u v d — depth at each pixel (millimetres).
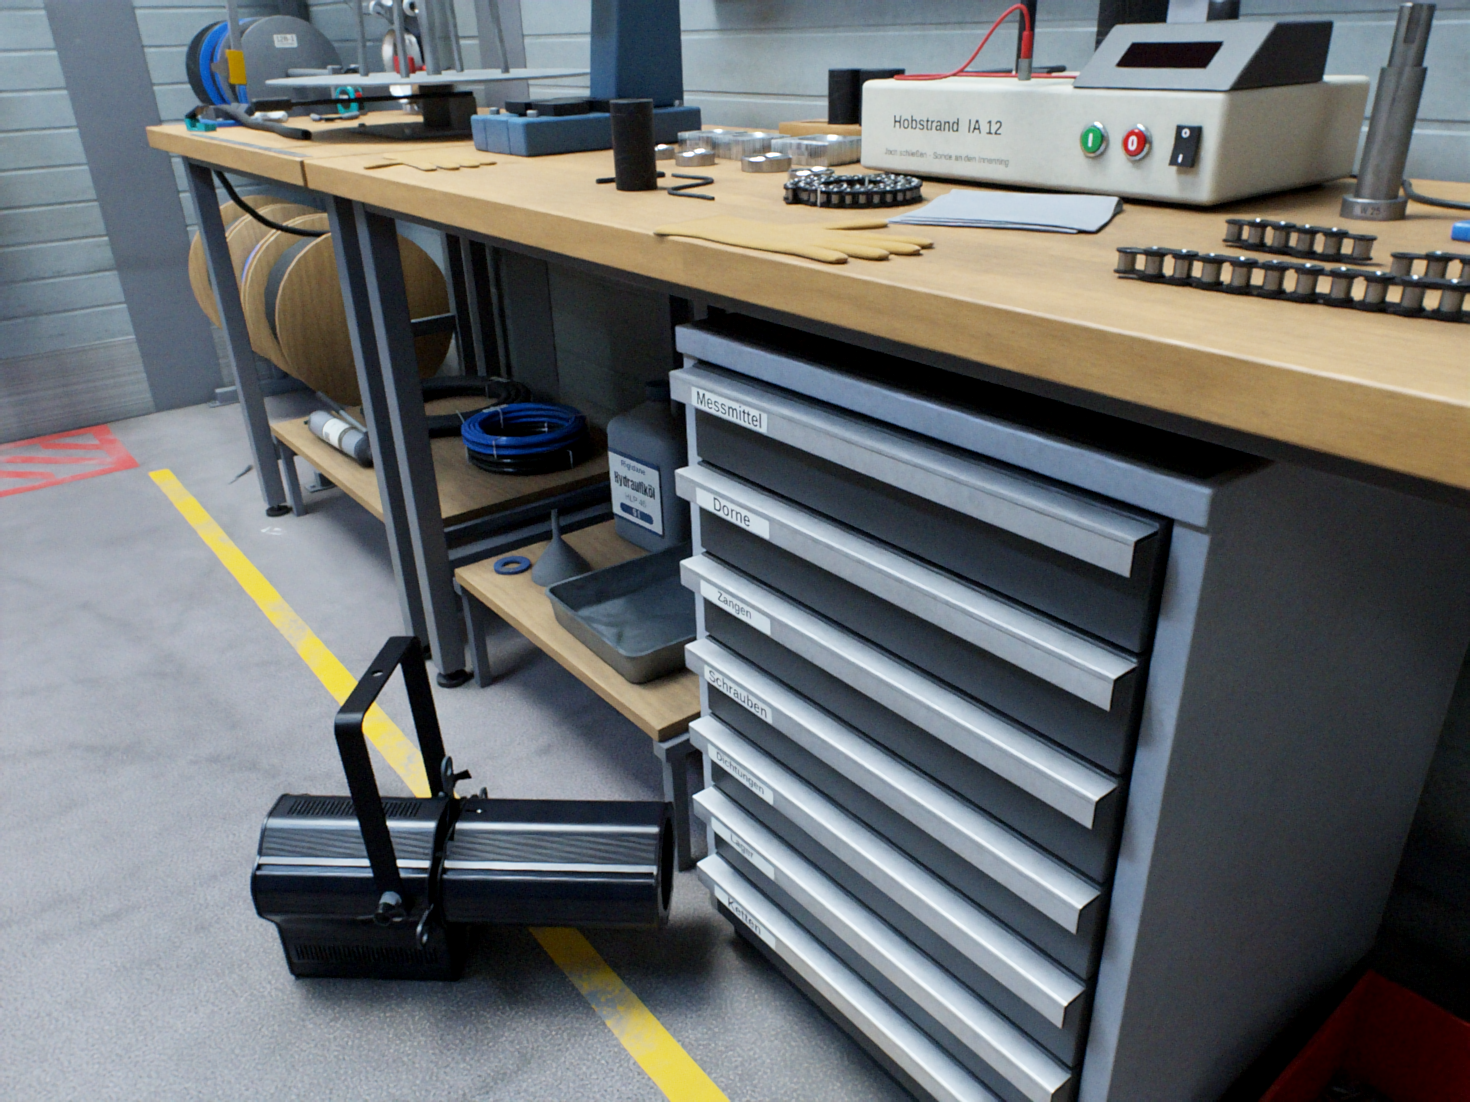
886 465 824
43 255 3151
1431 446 494
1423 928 1350
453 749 1793
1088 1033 922
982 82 1111
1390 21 1097
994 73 1247
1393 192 891
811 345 950
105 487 2899
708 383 986
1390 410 503
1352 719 955
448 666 1943
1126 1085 910
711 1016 1294
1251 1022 1078
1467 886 1217
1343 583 831
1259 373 547
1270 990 1082
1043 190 1106
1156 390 596
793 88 1792
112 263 3264
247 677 2012
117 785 1728
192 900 1491
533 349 2810
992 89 1079
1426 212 927
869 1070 1222
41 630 2195
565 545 1794
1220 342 574
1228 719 780
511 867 1248
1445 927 1327
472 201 1188
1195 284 700
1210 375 568
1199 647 709
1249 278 665
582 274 2508
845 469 904
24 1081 1236
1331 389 522
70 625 2211
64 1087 1228
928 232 899
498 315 2921
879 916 1066
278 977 1365
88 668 2056
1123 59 987
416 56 2346
